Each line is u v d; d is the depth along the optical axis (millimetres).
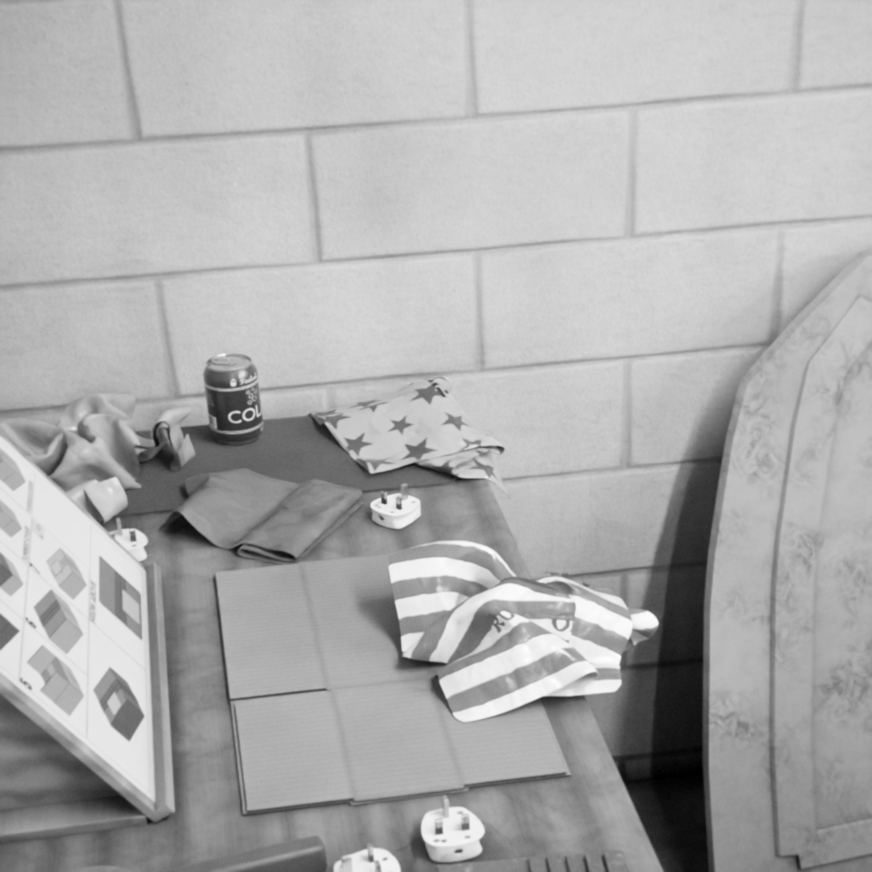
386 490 2086
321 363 2367
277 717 1659
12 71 2101
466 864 1440
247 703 1681
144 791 1531
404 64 2169
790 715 2487
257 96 2161
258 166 2209
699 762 2854
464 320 2366
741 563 2423
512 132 2237
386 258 2304
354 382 2394
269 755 1605
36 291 2251
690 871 2659
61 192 2187
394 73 2173
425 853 1484
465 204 2278
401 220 2276
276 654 1758
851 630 2490
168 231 2235
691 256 2370
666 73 2228
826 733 2519
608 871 1422
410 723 1643
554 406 2460
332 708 1669
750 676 2469
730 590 2430
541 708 1664
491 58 2182
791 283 2415
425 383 2223
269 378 2367
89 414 2195
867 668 2510
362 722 1647
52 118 2137
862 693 2517
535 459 2501
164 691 1688
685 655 2733
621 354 2433
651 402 2481
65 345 2296
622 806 1533
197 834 1518
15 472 1758
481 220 2294
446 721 1644
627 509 2571
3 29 2074
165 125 2163
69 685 1538
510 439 2477
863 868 2577
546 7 2159
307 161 2218
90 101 2133
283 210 2244
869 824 2556
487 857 1477
